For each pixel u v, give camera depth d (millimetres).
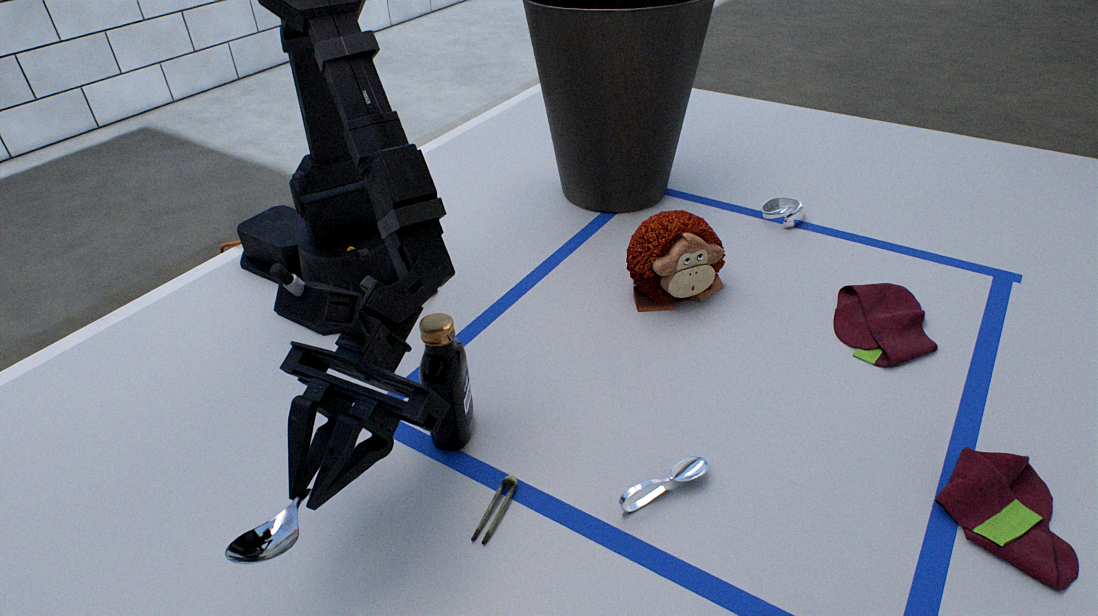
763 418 730
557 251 1002
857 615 557
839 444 699
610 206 1075
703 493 656
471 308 899
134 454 717
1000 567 586
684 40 939
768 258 971
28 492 682
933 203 1079
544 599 576
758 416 733
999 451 685
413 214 577
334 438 537
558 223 1065
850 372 782
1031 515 618
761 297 899
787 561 597
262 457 709
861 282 918
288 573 603
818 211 1070
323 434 581
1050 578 565
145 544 631
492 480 676
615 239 1023
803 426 720
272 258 957
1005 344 811
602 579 589
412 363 817
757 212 1073
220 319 897
